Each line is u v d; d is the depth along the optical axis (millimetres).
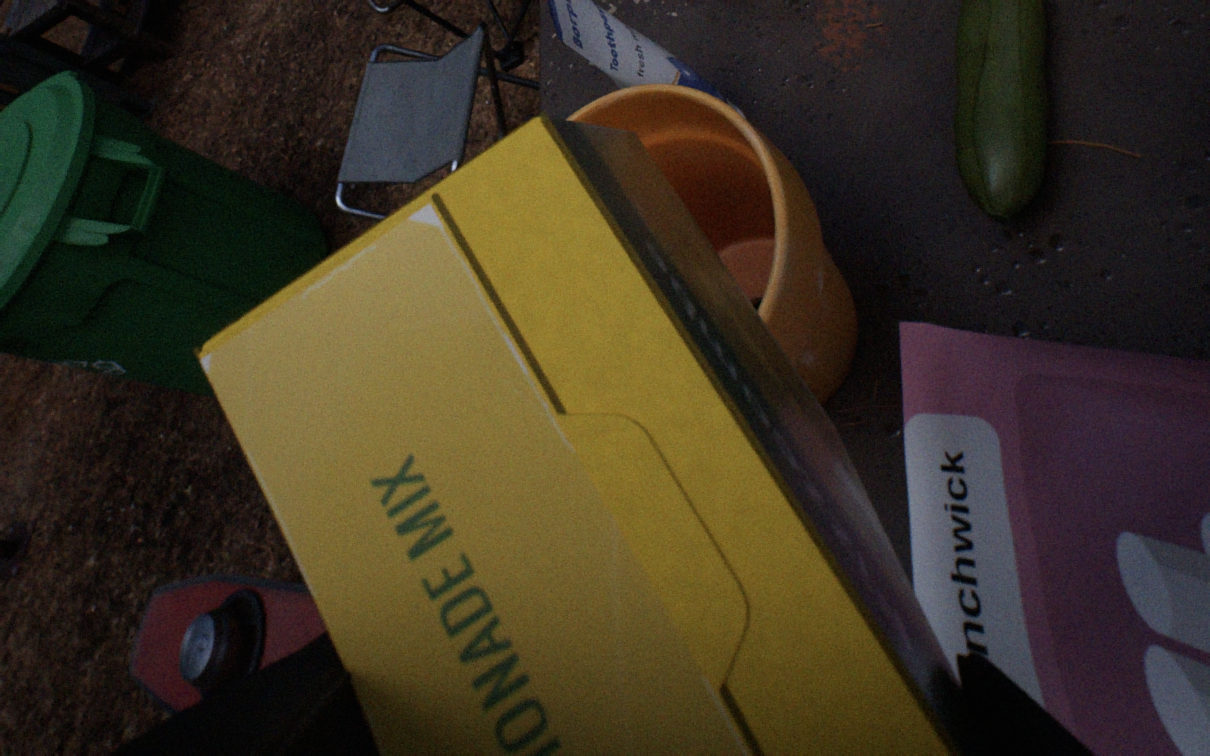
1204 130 382
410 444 91
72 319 1805
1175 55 401
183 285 1923
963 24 432
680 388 87
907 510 382
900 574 119
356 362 94
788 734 82
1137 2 421
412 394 92
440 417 91
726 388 89
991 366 343
